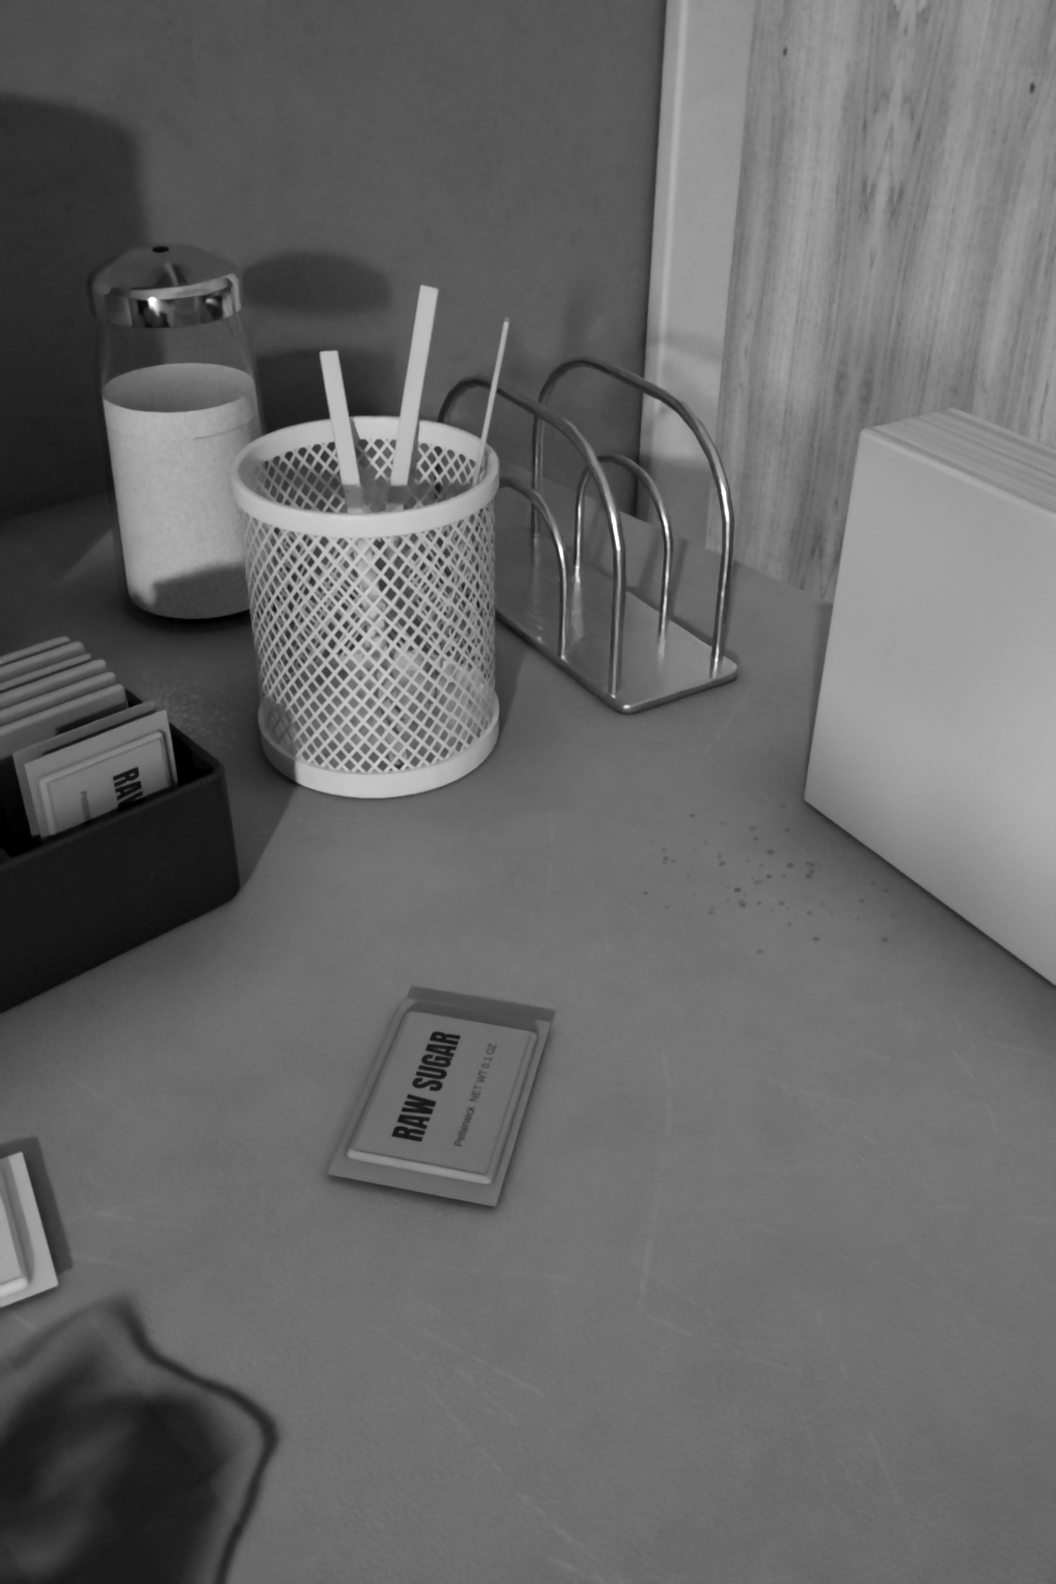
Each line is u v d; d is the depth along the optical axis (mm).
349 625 496
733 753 470
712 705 496
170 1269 299
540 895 406
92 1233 307
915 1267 302
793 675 514
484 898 405
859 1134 333
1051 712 348
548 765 463
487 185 729
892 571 381
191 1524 254
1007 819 372
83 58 564
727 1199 317
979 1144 331
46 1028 359
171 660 517
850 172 1810
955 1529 255
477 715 482
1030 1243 308
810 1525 256
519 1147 328
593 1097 342
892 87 1720
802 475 2059
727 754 470
